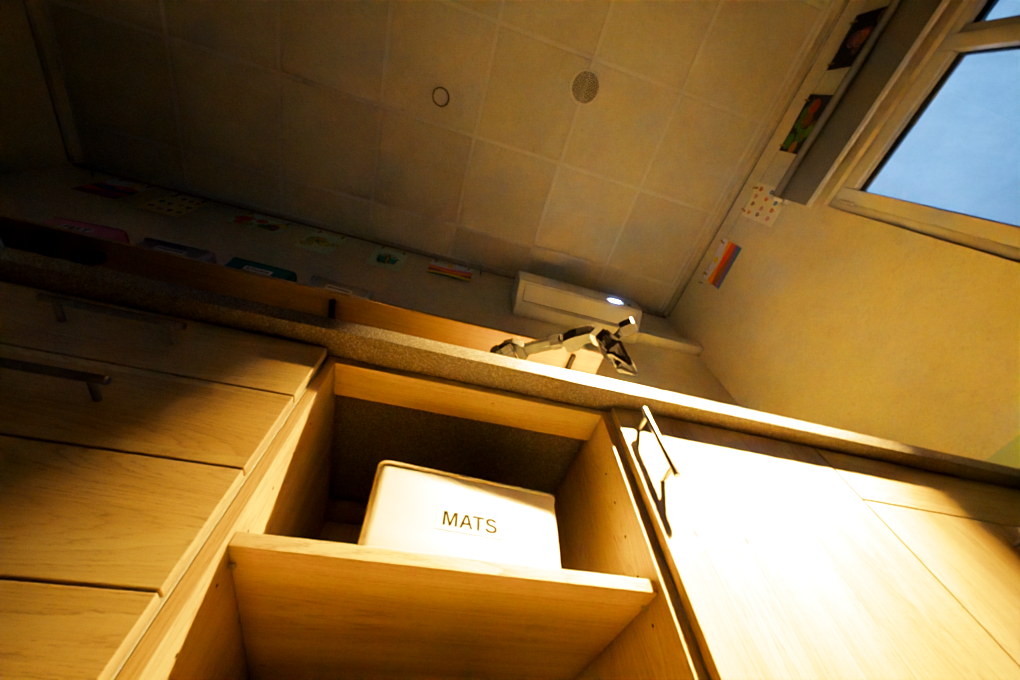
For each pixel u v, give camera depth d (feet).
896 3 5.615
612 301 8.089
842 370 5.511
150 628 1.143
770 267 7.187
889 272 5.196
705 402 2.868
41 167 7.175
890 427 4.796
